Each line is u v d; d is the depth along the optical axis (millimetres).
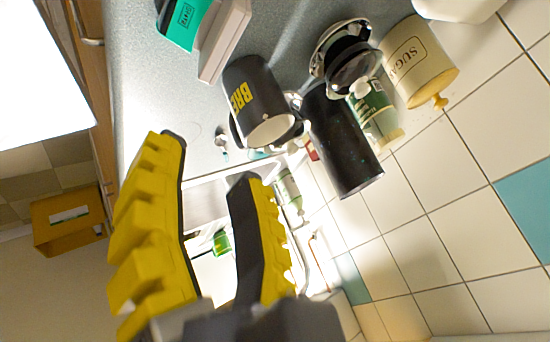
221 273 1550
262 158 736
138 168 107
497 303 589
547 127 471
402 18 517
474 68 536
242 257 138
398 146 697
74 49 521
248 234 141
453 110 580
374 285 858
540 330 538
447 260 657
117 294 91
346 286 962
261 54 415
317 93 558
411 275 744
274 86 392
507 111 509
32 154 1666
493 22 499
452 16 339
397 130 588
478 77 534
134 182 103
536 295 531
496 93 517
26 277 2139
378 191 773
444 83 507
